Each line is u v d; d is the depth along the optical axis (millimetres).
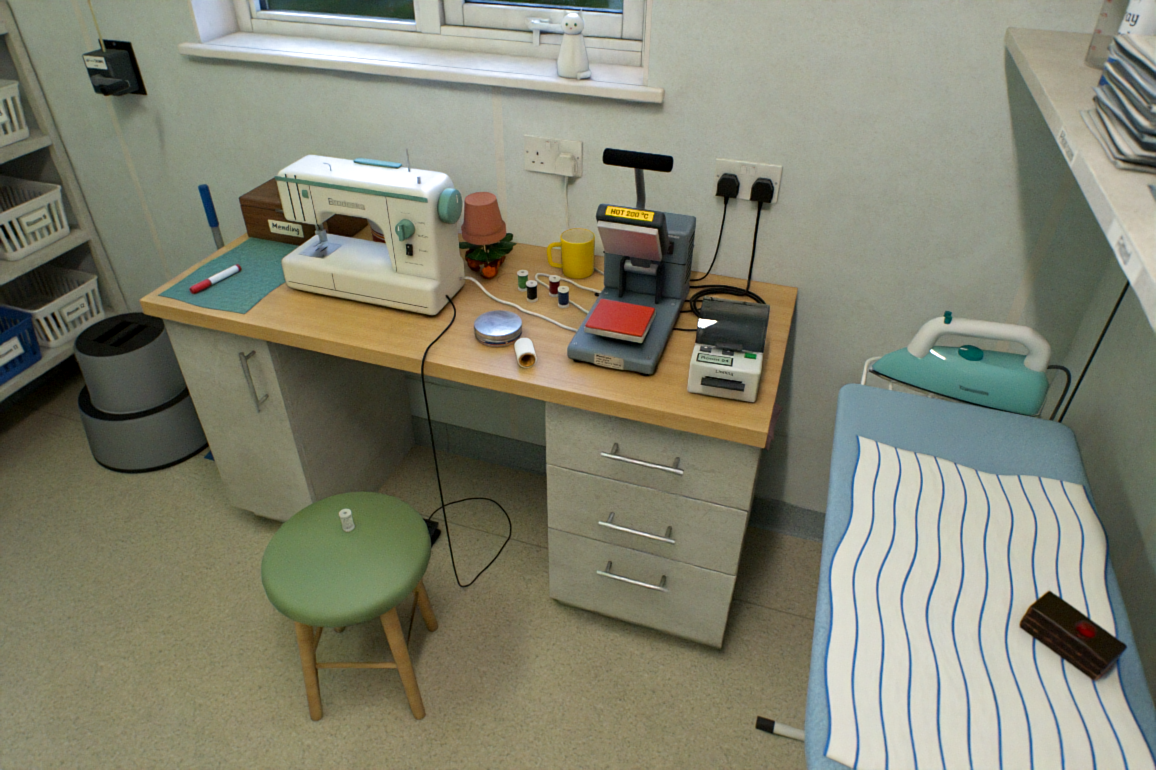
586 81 1670
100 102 2172
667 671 1862
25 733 1720
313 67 1847
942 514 1091
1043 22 1352
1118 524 1272
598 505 1664
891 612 955
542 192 1874
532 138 1794
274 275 1819
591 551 1759
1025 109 1438
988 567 1013
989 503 1109
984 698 860
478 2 1847
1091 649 866
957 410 1287
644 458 1541
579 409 1523
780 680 1843
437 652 1901
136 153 2237
